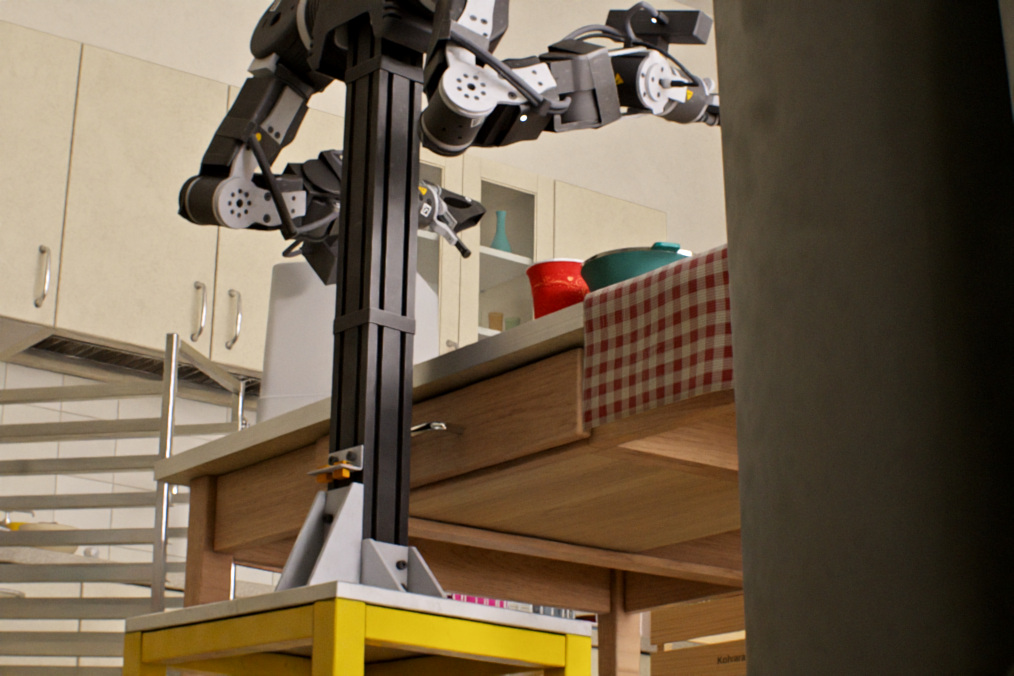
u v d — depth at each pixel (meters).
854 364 0.935
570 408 1.972
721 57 1.118
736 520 2.370
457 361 2.093
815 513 0.954
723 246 1.780
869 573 0.903
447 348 5.070
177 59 5.183
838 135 0.968
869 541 0.907
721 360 1.751
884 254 0.923
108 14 5.084
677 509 2.315
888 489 0.898
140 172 4.642
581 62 2.040
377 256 2.109
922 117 0.923
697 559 2.658
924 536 0.874
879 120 0.939
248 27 5.345
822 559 0.943
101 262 4.525
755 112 1.058
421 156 5.162
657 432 1.916
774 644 0.985
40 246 4.433
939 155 0.916
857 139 0.953
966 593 0.859
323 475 2.051
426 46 2.169
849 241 0.950
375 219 2.118
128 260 4.569
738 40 1.088
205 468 2.536
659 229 5.616
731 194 1.090
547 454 2.020
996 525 0.869
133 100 4.674
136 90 4.685
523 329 2.010
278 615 1.849
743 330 1.059
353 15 2.185
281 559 2.618
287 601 1.840
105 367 4.833
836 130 0.970
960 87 0.927
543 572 2.876
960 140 0.919
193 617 1.952
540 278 2.170
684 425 1.890
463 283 5.149
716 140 6.341
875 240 0.931
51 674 3.549
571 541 2.502
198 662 2.062
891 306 0.914
